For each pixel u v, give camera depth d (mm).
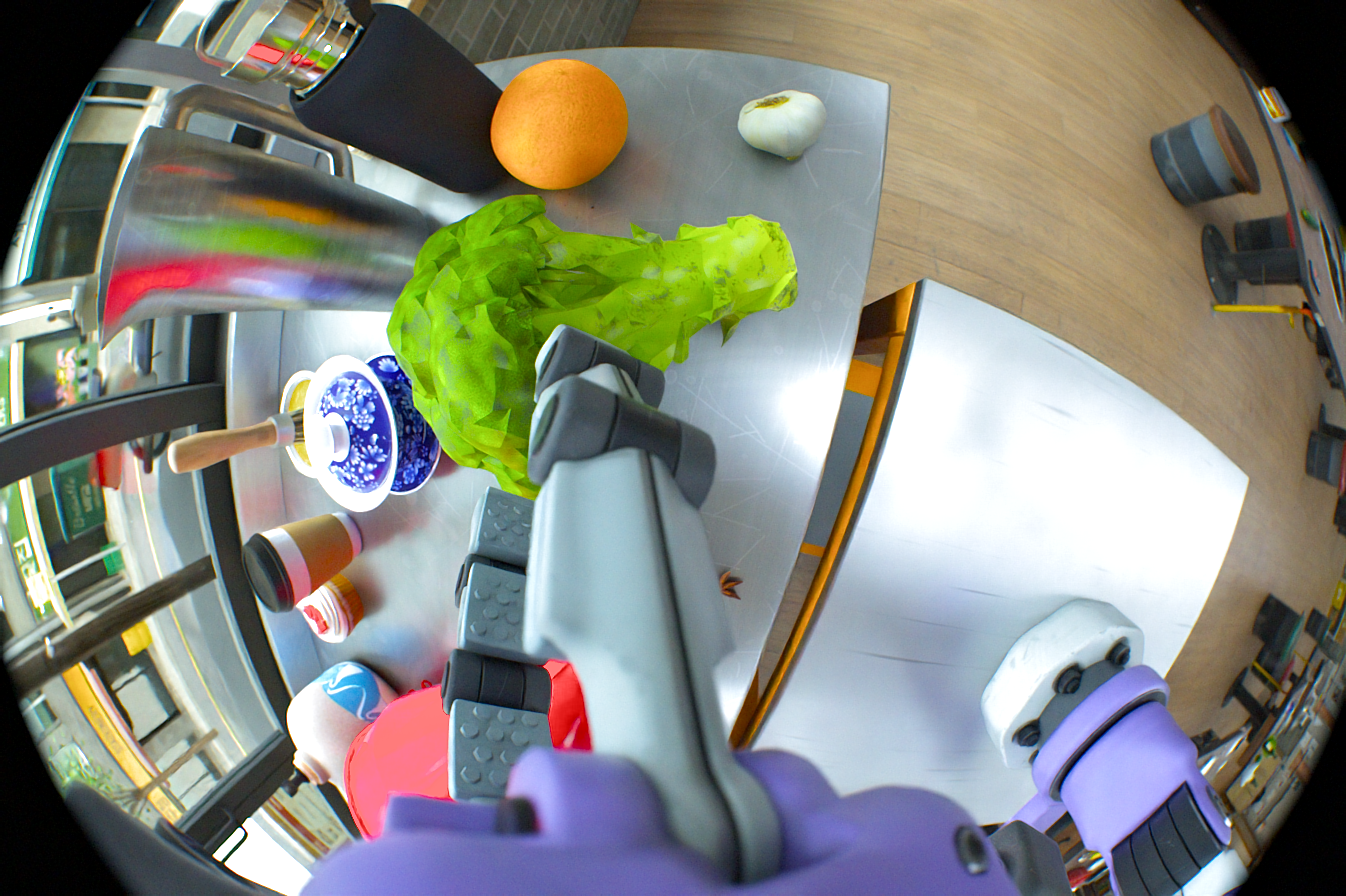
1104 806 105
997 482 219
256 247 116
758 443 245
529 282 115
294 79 73
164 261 69
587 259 150
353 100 98
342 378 210
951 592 238
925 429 220
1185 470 184
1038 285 867
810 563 1146
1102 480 204
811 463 242
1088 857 453
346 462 212
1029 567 226
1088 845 98
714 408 244
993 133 774
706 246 168
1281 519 657
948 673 252
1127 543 207
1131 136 604
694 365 240
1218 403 749
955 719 260
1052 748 163
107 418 153
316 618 287
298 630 349
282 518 325
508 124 154
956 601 239
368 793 164
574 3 582
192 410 283
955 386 212
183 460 150
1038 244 836
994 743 236
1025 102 707
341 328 271
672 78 198
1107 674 171
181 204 64
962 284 915
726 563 264
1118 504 204
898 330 235
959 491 224
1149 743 103
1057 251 826
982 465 218
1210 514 182
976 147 801
